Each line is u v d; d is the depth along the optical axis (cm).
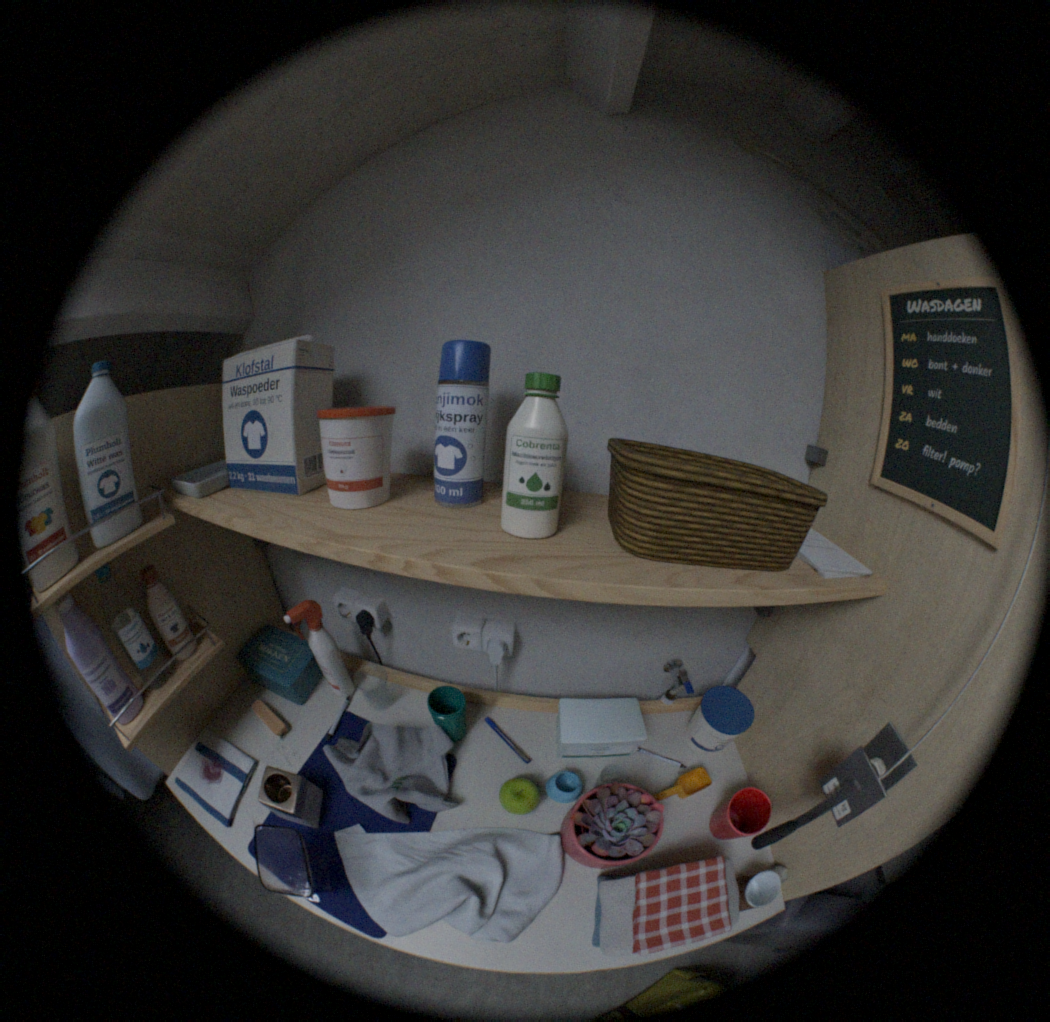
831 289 28.1
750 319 36.1
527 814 35.4
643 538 26.5
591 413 44.4
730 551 25.5
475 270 37.4
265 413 29.3
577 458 46.8
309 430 33.8
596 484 48.0
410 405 45.4
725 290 35.0
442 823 31.1
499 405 44.8
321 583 60.1
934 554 13.8
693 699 57.9
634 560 27.3
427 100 15.2
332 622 64.4
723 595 23.0
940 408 11.5
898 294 12.5
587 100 19.3
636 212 31.6
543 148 26.9
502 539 29.1
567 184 30.4
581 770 45.3
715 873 14.3
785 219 25.8
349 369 43.5
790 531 23.6
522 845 28.5
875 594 22.5
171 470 27.4
